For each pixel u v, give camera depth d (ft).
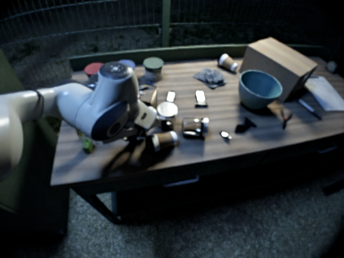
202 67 3.271
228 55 3.481
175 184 2.278
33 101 1.015
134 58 3.154
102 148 2.139
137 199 3.928
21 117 0.962
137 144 2.190
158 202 3.903
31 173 3.044
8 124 0.634
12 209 2.382
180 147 2.182
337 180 4.688
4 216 2.420
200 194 4.039
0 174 0.606
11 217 2.490
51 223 3.384
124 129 1.772
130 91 1.287
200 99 2.659
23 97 0.946
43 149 3.609
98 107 1.160
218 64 3.356
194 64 3.324
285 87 2.614
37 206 3.033
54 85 1.220
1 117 0.621
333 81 3.267
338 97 2.922
